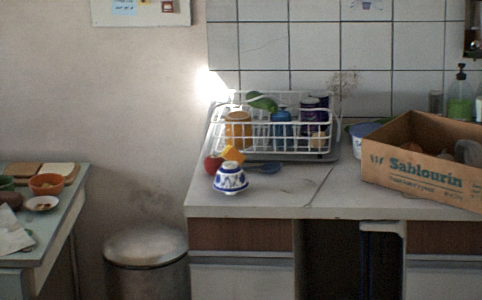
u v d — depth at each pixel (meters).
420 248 3.311
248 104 3.680
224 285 3.422
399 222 3.314
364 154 3.371
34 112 3.911
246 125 3.556
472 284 3.339
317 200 3.309
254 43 3.740
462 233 3.280
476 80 3.713
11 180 3.766
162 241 3.787
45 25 3.789
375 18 3.669
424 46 3.687
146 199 3.994
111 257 3.752
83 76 3.844
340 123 3.684
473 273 3.318
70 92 3.870
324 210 3.273
